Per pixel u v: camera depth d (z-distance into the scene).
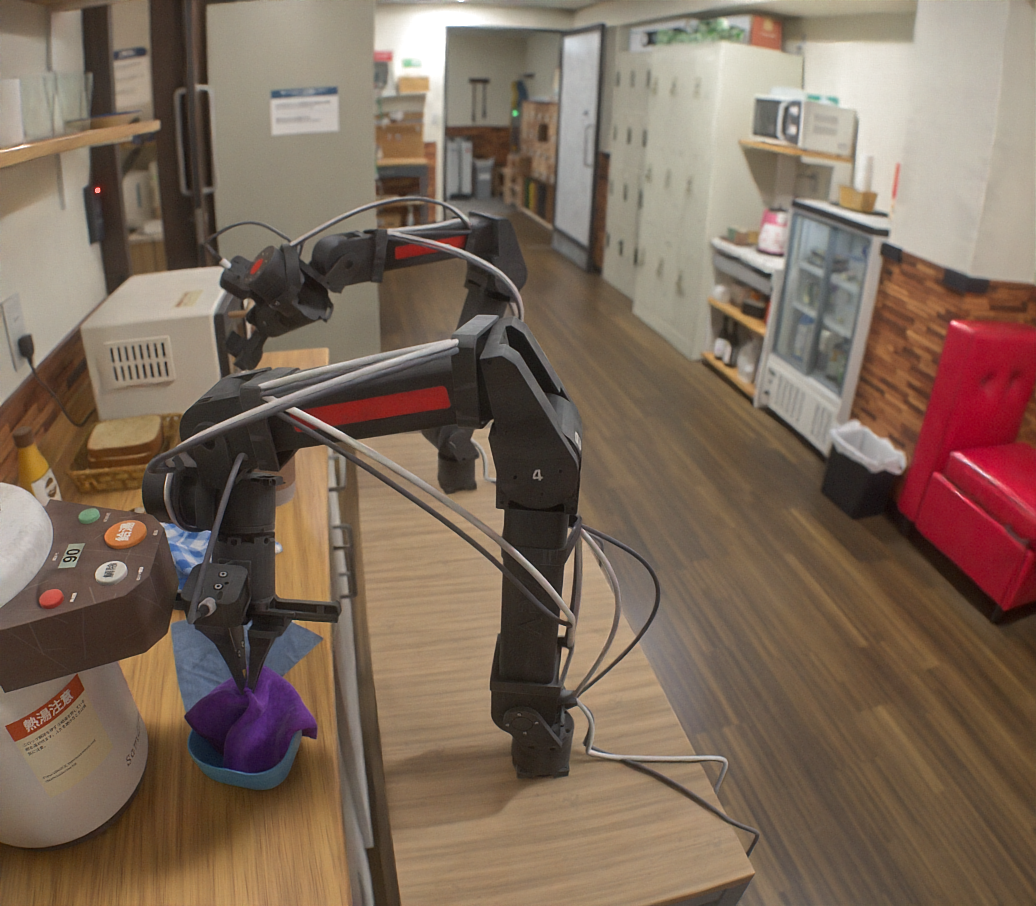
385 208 6.008
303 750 0.623
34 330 1.069
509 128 8.975
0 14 0.818
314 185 2.498
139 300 1.186
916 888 1.209
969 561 2.052
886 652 1.896
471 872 0.579
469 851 0.599
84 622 0.415
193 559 0.821
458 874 0.576
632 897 0.555
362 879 1.063
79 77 1.198
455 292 5.037
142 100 2.974
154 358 1.118
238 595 0.496
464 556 1.013
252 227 2.518
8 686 0.397
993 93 1.764
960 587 2.155
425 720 0.744
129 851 0.498
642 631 0.672
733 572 2.258
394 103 5.580
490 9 5.334
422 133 5.736
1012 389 2.142
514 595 0.565
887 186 2.844
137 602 0.437
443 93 5.624
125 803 0.529
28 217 1.025
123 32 2.781
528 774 0.675
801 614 2.065
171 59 2.093
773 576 2.237
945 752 1.541
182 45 2.079
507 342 0.509
